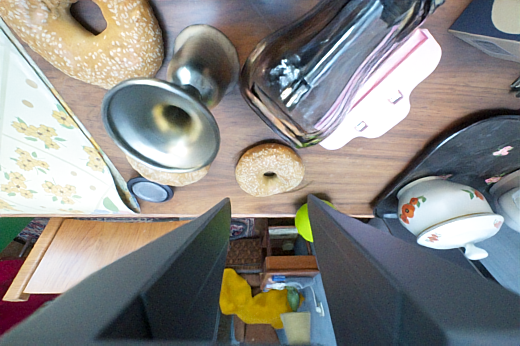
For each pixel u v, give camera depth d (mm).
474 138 211
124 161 214
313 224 91
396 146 218
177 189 258
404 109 159
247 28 128
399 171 254
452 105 181
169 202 281
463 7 125
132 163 183
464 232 206
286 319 1378
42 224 1694
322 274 81
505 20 106
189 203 286
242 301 1676
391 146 218
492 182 281
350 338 57
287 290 1700
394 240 51
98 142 192
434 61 134
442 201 221
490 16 113
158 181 203
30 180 211
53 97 152
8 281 1492
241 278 1755
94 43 112
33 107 157
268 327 2383
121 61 116
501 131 206
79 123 174
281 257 1356
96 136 186
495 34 109
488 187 291
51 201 225
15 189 213
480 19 117
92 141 190
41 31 104
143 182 221
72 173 211
